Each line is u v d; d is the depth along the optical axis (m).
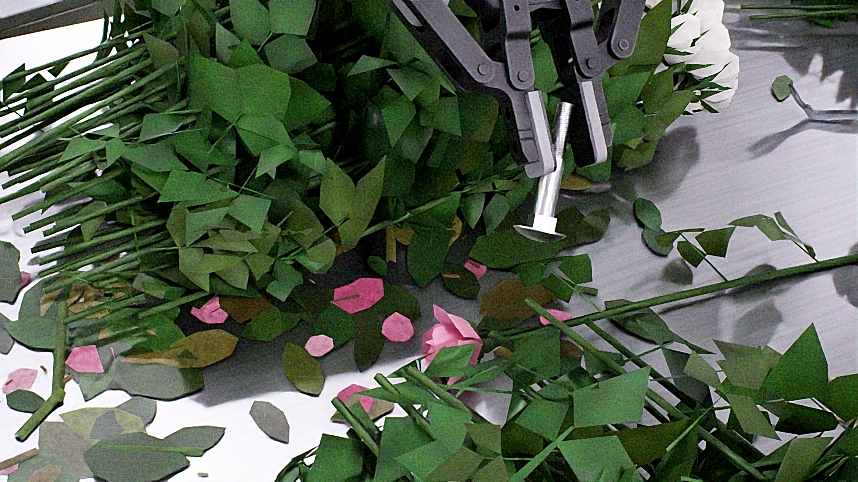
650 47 0.809
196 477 0.670
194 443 0.685
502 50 0.522
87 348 0.730
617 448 0.486
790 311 0.780
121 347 0.732
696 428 0.518
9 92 0.840
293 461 0.622
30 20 1.226
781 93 0.944
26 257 0.785
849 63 0.979
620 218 0.836
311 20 0.790
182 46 0.792
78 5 1.247
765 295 0.789
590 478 0.480
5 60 0.934
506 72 0.521
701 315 0.774
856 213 0.850
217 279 0.732
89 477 0.667
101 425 0.690
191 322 0.751
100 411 0.697
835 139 0.908
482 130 0.769
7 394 0.703
